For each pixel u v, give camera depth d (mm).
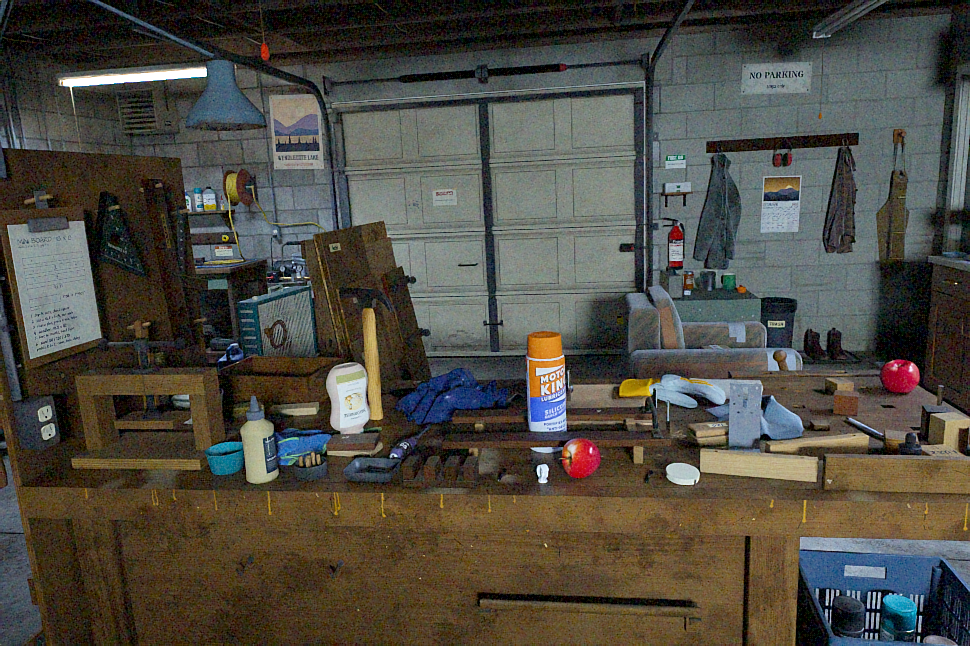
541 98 5260
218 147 5798
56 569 1488
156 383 1458
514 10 4381
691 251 5433
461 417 1526
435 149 5526
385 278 4049
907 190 5127
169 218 1918
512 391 1867
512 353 5748
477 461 1310
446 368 5509
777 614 1284
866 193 5170
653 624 1351
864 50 4979
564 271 5584
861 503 1159
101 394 1482
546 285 5628
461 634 1416
